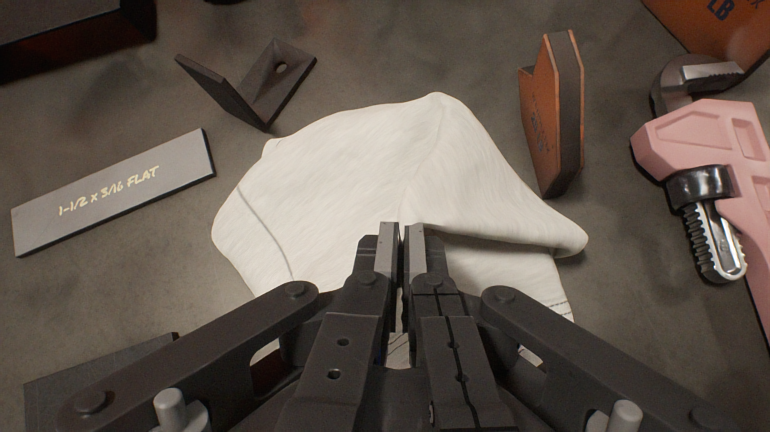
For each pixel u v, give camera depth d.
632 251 0.246
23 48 0.354
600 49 0.284
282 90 0.302
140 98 0.323
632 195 0.255
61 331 0.279
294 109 0.302
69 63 0.342
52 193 0.304
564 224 0.209
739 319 0.229
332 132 0.259
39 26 0.309
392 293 0.128
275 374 0.113
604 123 0.270
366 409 0.081
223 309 0.269
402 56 0.303
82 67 0.339
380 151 0.247
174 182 0.293
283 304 0.108
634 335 0.234
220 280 0.274
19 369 0.275
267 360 0.118
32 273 0.294
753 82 0.264
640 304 0.238
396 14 0.313
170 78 0.324
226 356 0.093
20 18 0.314
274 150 0.269
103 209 0.295
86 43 0.346
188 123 0.311
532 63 0.288
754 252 0.222
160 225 0.291
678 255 0.242
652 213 0.251
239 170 0.294
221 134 0.304
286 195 0.262
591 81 0.279
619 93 0.274
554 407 0.099
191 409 0.088
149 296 0.278
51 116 0.330
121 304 0.279
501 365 0.114
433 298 0.112
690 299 0.235
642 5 0.289
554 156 0.220
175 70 0.326
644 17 0.287
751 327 0.228
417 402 0.083
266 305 0.108
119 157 0.310
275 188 0.262
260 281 0.261
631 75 0.276
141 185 0.296
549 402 0.100
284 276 0.256
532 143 0.259
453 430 0.067
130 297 0.279
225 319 0.102
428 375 0.082
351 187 0.253
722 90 0.266
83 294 0.284
